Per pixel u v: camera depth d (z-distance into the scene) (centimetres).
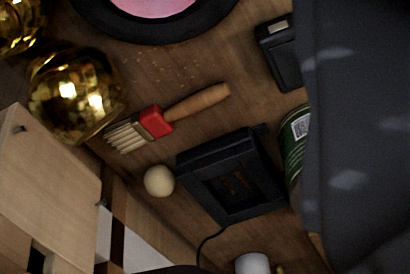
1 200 36.7
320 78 5.2
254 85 72.9
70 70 56.3
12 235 36.3
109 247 75.4
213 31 65.1
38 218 40.5
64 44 59.7
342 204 5.0
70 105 56.5
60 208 44.2
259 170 78.9
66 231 43.7
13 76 73.5
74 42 62.3
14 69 67.3
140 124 74.4
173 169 86.6
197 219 99.2
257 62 69.6
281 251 112.1
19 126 41.0
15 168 40.0
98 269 73.3
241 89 73.3
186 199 93.7
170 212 96.7
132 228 92.8
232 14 63.2
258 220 101.0
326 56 5.1
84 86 56.7
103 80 58.4
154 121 73.5
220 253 110.7
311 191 5.5
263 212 88.3
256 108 76.5
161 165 83.3
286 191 88.8
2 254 34.3
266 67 70.4
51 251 40.6
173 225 100.4
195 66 69.5
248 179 84.5
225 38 66.1
